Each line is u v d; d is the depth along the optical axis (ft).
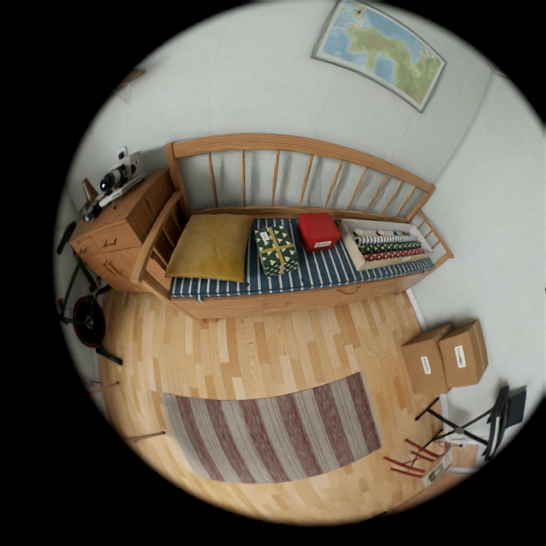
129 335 1.428
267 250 1.904
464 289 2.633
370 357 3.102
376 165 2.427
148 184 1.079
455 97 0.888
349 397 2.416
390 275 2.666
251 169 2.182
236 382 2.111
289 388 2.341
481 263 2.173
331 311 3.610
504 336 1.255
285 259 1.901
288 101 1.355
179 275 1.441
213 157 1.736
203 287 1.645
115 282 1.234
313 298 2.509
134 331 1.582
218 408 1.600
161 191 1.385
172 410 1.035
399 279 3.000
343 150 2.095
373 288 2.969
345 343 3.207
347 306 3.795
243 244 1.933
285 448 1.385
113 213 0.640
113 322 1.220
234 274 1.656
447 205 2.959
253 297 1.911
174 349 1.958
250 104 1.240
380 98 1.382
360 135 2.024
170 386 1.402
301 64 0.837
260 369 2.433
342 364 2.890
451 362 1.920
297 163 2.329
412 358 2.950
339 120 1.753
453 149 2.147
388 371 2.933
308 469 1.025
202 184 2.041
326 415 2.082
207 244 1.647
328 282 2.219
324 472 0.979
